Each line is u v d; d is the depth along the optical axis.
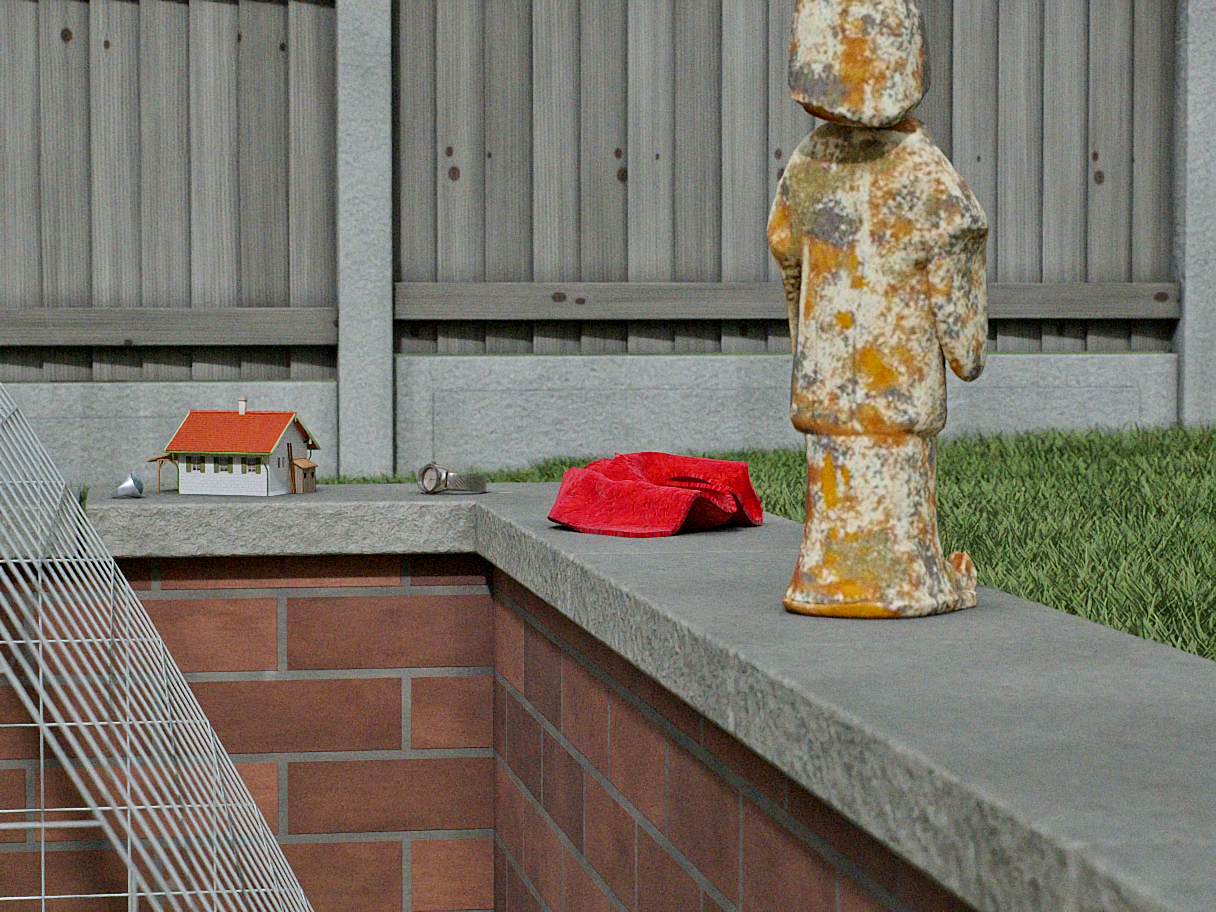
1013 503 4.200
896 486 1.707
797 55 1.685
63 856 2.683
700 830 1.758
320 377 5.668
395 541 2.689
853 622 1.681
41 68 5.545
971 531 3.741
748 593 1.845
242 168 5.614
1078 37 5.874
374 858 2.728
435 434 5.668
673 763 1.843
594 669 2.148
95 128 5.567
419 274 5.686
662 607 1.774
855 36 1.666
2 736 2.668
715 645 1.608
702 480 2.345
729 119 5.762
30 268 5.569
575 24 5.713
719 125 5.769
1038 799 1.087
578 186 5.731
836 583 1.705
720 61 5.763
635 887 1.984
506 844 2.653
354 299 5.597
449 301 5.655
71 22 5.556
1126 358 5.886
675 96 5.741
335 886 2.724
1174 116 5.916
